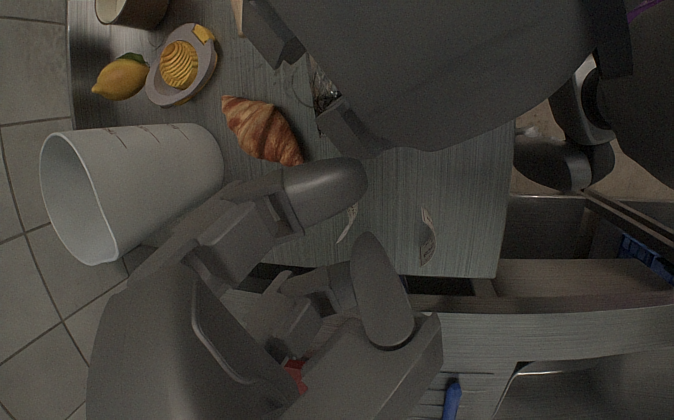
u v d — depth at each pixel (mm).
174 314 57
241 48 302
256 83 313
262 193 102
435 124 70
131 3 245
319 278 134
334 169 104
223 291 96
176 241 86
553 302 318
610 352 294
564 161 403
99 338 53
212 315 69
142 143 234
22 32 205
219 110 334
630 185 926
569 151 399
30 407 209
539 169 480
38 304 259
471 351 341
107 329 54
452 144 76
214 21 298
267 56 115
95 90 282
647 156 200
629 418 434
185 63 315
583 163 381
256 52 301
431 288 1077
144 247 473
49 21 238
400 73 63
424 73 59
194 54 299
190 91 317
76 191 242
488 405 373
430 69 58
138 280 72
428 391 382
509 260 608
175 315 57
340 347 70
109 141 201
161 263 76
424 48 55
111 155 196
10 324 213
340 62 69
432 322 68
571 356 310
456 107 62
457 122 67
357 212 336
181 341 53
